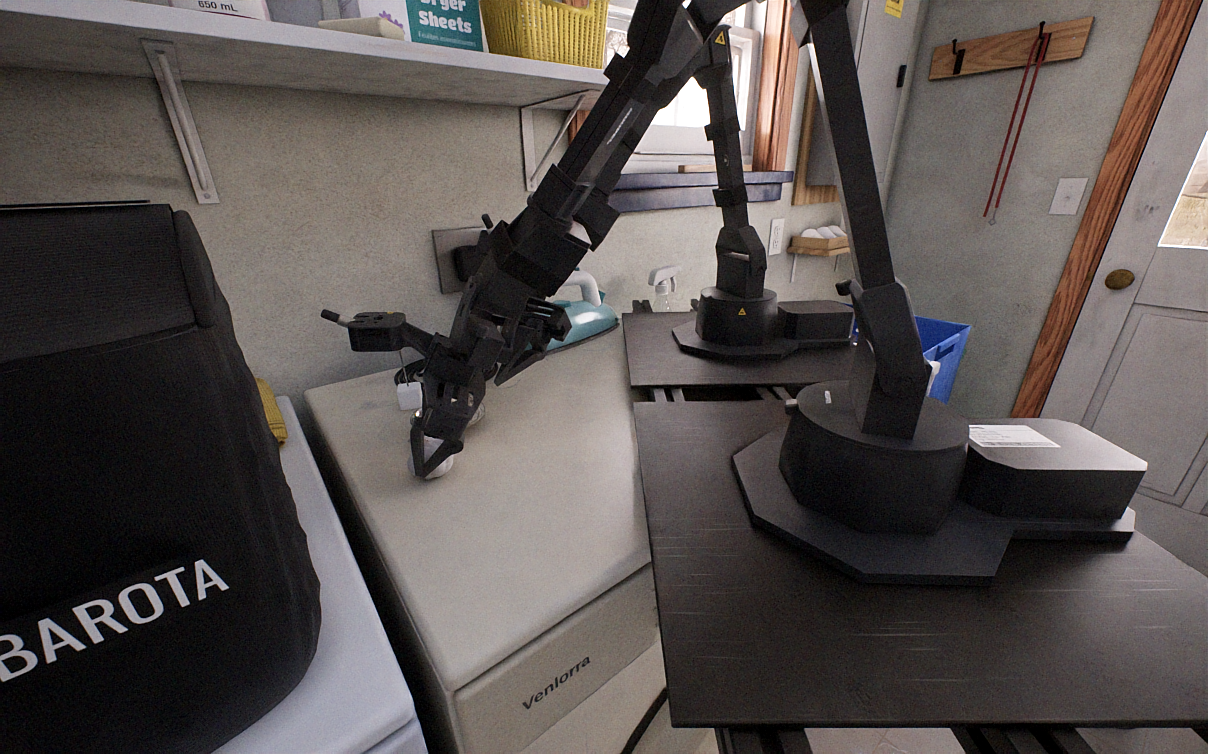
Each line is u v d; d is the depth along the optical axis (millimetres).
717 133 668
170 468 217
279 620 276
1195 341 1430
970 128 1707
